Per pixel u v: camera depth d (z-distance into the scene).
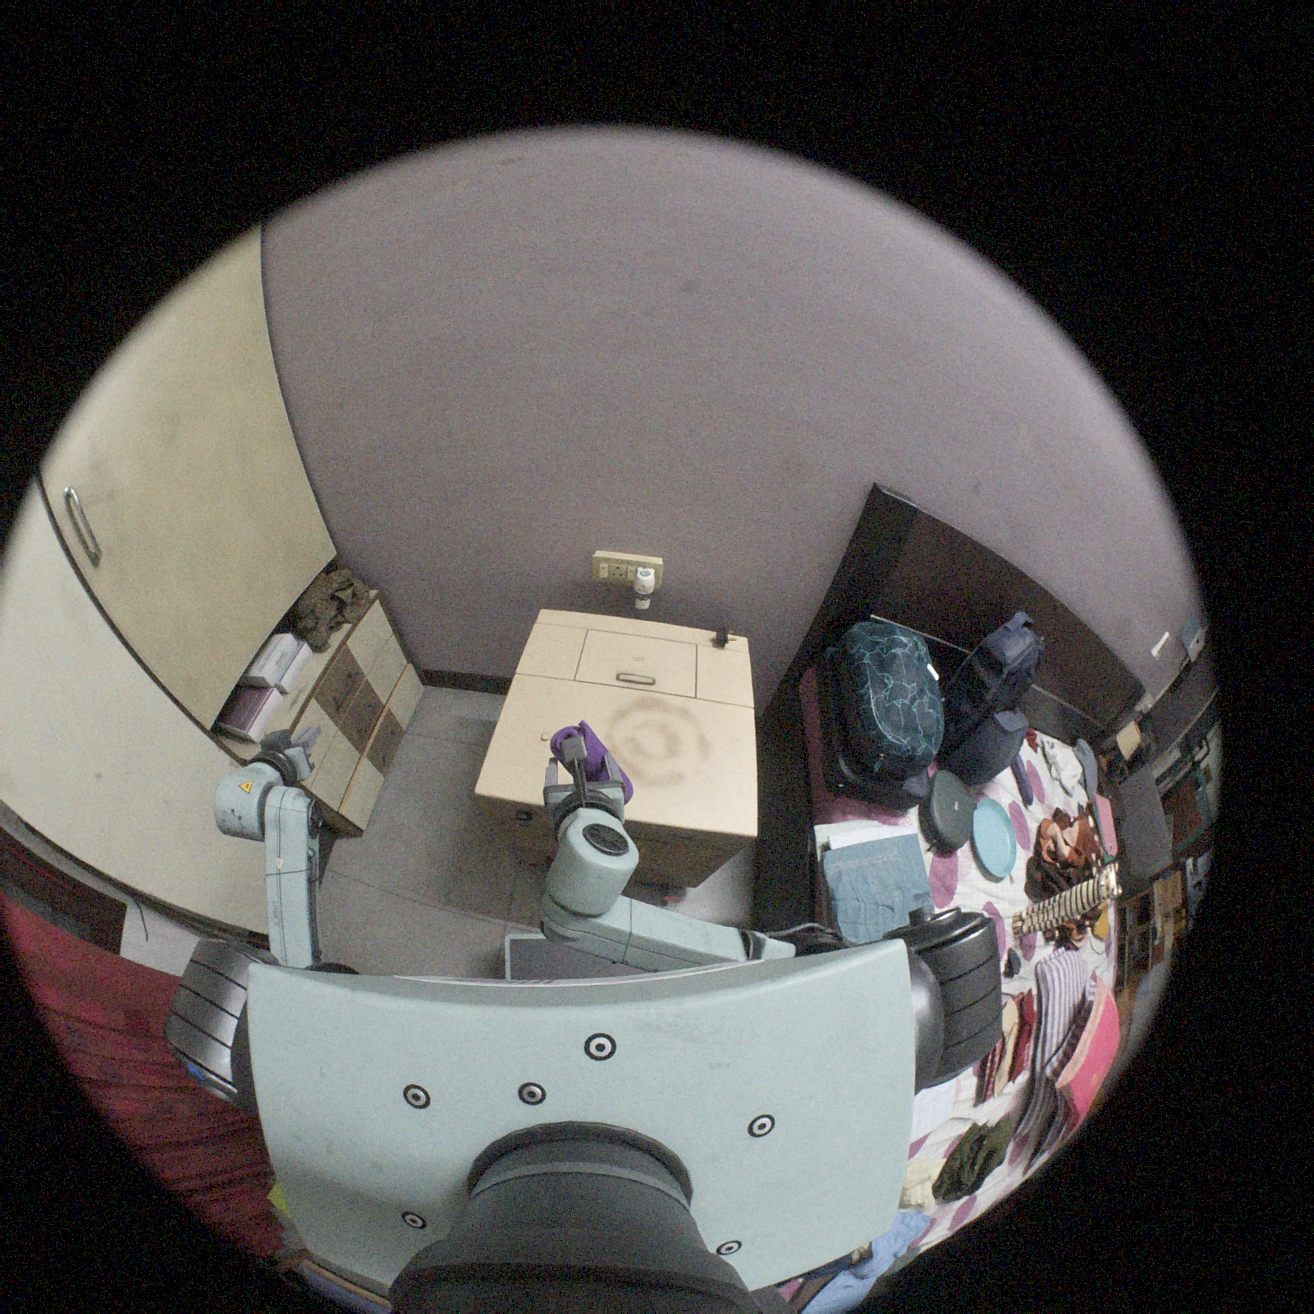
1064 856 0.554
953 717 0.762
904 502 0.574
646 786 0.757
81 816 0.261
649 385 0.572
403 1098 0.079
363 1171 0.058
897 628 0.716
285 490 0.697
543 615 0.999
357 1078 0.080
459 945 1.081
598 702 0.856
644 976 0.233
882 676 0.694
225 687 0.694
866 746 0.694
